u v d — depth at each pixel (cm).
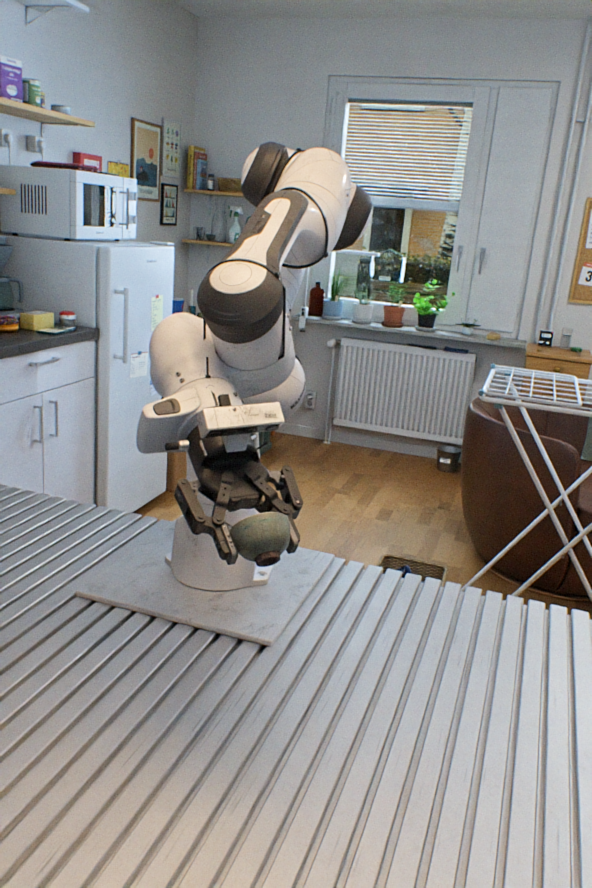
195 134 474.9
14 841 71.8
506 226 432.6
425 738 91.4
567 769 88.0
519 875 72.8
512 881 72.0
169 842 73.2
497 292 442.9
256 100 457.8
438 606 123.8
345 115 447.0
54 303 302.8
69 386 289.0
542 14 393.1
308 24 437.9
